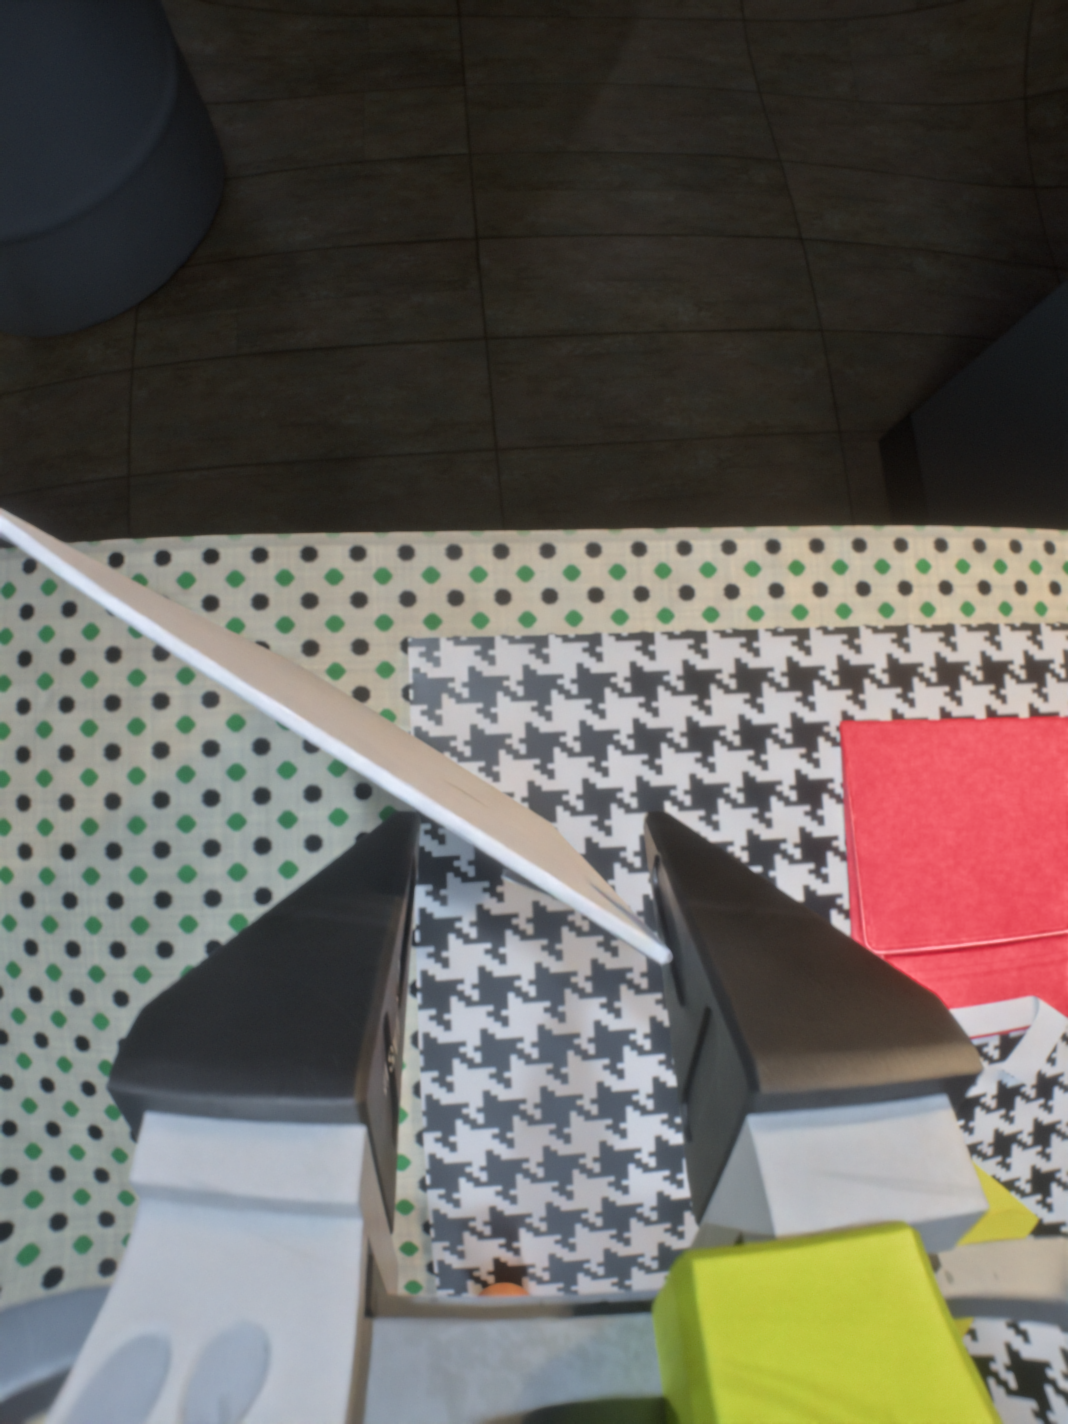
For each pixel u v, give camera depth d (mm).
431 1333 65
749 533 359
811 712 350
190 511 1075
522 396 1134
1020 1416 327
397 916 103
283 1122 75
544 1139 321
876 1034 84
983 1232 331
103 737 324
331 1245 68
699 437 1154
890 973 94
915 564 365
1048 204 1271
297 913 102
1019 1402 327
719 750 345
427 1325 66
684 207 1191
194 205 1011
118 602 105
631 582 352
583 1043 327
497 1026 324
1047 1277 79
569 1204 319
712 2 1249
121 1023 313
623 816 338
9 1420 72
